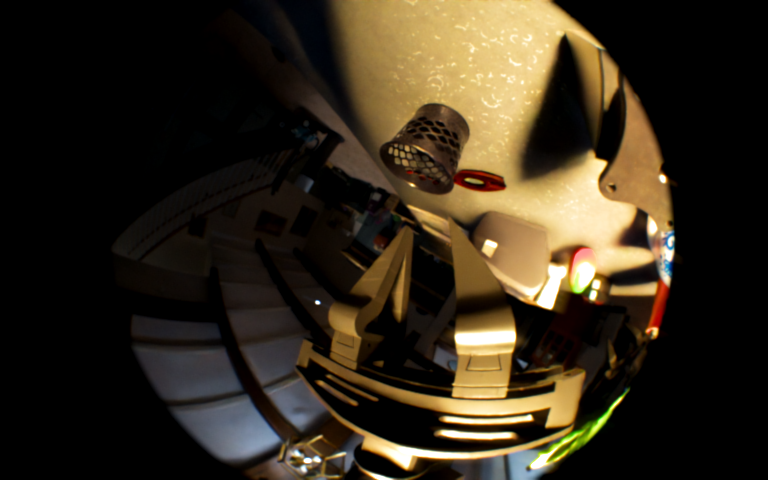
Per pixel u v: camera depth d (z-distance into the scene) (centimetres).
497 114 11.2
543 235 21.2
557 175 11.5
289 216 372.9
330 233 431.4
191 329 52.6
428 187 21.7
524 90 6.6
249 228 284.4
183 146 58.1
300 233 426.1
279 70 77.4
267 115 145.2
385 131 26.0
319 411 81.3
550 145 9.3
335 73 14.5
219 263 164.9
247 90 95.3
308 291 299.3
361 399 5.2
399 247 9.8
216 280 121.9
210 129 83.7
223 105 80.3
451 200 40.0
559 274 25.0
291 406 70.4
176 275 70.9
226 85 64.2
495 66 6.2
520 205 22.5
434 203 49.5
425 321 290.1
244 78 78.5
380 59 10.7
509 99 8.6
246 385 53.4
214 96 60.3
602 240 9.9
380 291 7.9
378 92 16.6
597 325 85.7
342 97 20.1
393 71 12.1
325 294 331.6
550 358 149.8
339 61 12.0
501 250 26.6
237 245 248.5
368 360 6.4
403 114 19.4
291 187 341.4
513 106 9.0
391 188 327.3
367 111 22.0
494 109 10.8
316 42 8.5
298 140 211.9
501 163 17.6
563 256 23.2
